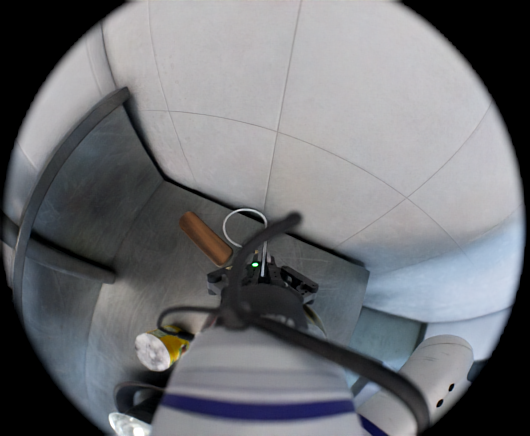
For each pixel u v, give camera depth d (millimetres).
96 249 251
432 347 61
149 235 356
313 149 185
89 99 106
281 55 94
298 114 150
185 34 75
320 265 364
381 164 151
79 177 158
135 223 365
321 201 265
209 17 56
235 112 177
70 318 144
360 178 186
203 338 67
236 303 67
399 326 929
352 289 344
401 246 252
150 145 319
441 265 215
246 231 383
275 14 51
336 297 335
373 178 174
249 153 238
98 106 108
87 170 173
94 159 180
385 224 230
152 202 394
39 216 74
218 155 270
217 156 274
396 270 338
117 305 271
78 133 98
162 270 327
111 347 213
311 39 69
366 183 187
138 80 141
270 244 376
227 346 54
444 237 162
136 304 284
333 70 90
